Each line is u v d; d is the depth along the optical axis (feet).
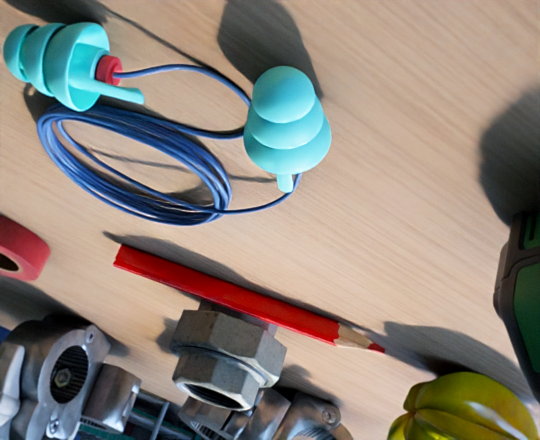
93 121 0.890
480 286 1.028
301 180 0.920
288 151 0.708
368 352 1.448
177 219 1.087
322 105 0.765
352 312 1.278
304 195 0.953
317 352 1.557
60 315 2.009
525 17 0.577
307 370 1.710
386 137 0.780
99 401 1.969
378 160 0.824
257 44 0.710
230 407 1.395
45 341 1.823
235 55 0.736
